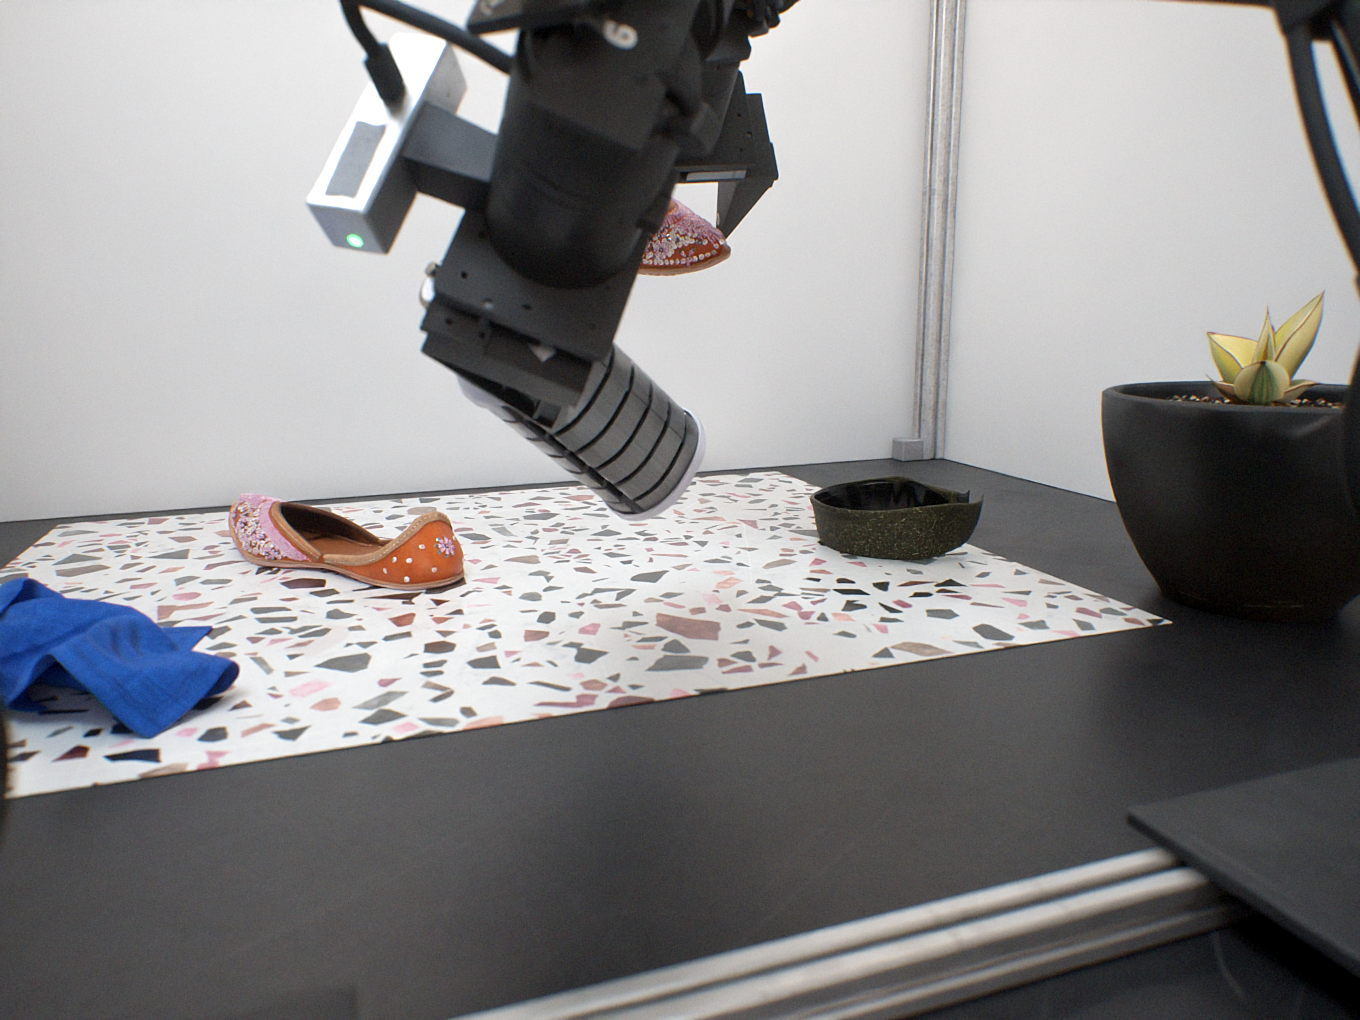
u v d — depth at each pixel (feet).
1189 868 1.008
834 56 3.598
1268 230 2.528
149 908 1.069
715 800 1.287
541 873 1.126
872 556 2.462
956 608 2.061
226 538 2.753
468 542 2.676
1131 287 2.980
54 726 1.528
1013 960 0.929
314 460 3.275
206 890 1.101
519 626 1.977
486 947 0.998
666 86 0.972
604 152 0.959
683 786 1.325
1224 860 0.988
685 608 2.081
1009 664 1.752
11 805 1.294
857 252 3.788
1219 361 2.076
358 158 1.155
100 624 1.614
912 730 1.489
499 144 1.101
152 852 1.179
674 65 0.983
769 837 1.197
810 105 3.605
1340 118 2.325
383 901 1.077
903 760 1.392
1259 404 2.006
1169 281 2.842
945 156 3.748
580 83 0.941
